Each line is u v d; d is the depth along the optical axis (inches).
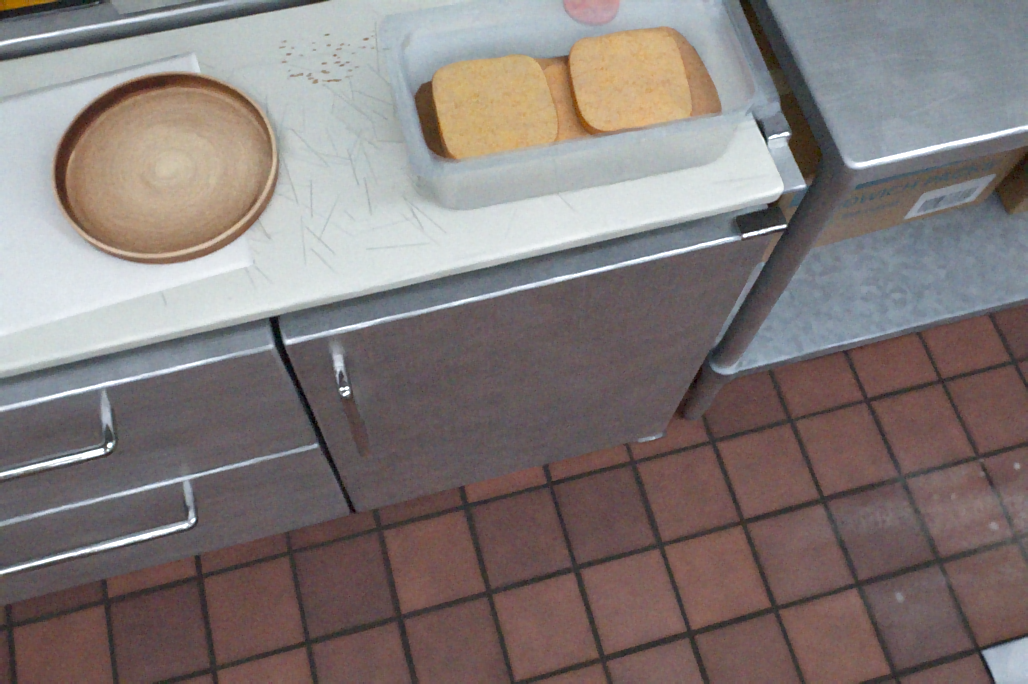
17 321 33.39
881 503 69.56
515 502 68.55
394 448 52.47
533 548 67.33
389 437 50.65
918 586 67.29
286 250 34.90
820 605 66.53
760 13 42.44
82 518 48.99
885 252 65.93
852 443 71.27
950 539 68.70
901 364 73.95
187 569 65.84
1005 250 66.36
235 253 34.76
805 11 41.30
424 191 36.10
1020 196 65.82
